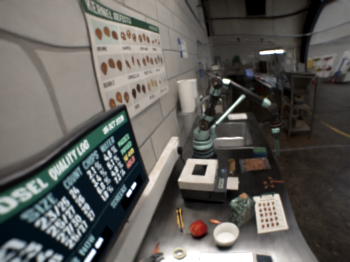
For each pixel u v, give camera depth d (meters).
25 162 0.206
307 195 1.455
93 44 0.355
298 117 2.813
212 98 0.815
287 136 2.662
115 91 0.486
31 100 0.216
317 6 6.487
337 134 2.443
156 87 0.815
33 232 0.160
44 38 0.236
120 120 0.397
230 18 7.918
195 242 0.557
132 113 0.590
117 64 0.485
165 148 0.908
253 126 1.460
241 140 1.591
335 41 7.148
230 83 0.725
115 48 0.462
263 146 1.125
